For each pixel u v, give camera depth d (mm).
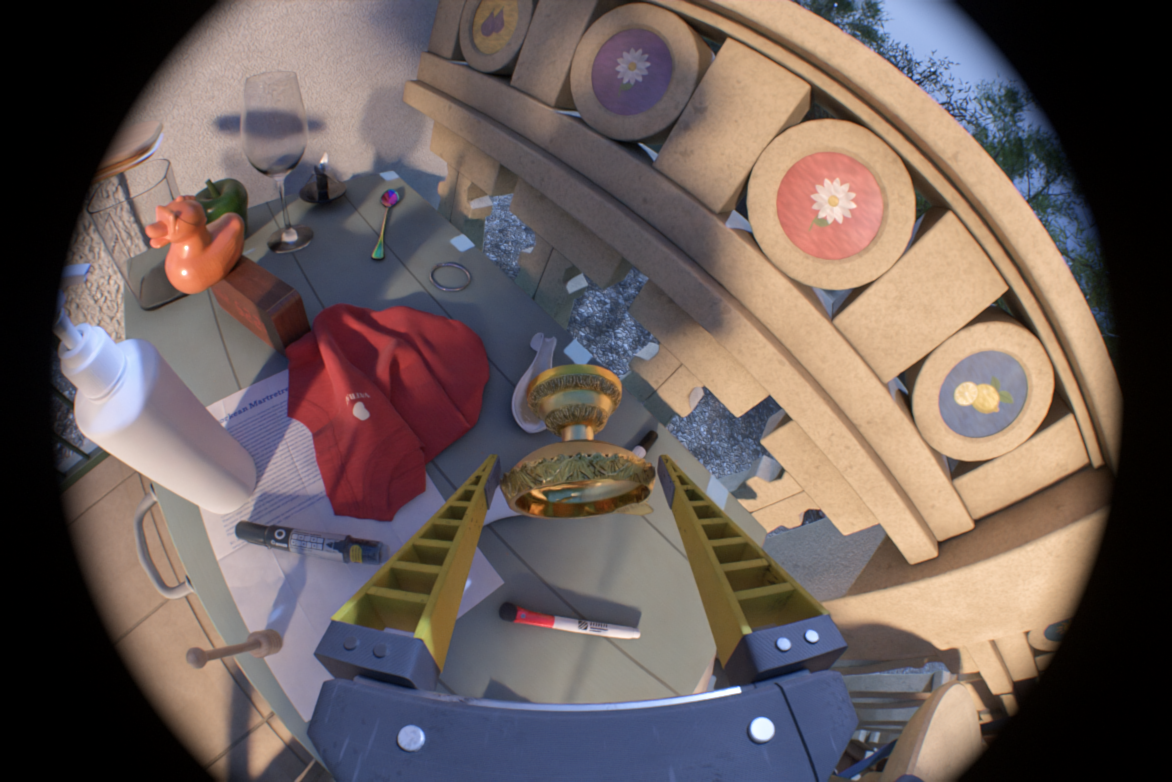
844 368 301
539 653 244
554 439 367
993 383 206
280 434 248
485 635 238
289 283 327
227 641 142
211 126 245
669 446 425
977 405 225
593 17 263
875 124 177
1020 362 177
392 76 417
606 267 449
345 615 74
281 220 367
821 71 178
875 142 191
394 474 264
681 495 143
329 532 229
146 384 95
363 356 314
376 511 252
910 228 208
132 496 385
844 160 220
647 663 268
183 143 224
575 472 148
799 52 175
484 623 243
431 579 97
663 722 51
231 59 198
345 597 208
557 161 379
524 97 355
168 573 370
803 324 310
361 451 253
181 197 150
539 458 151
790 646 68
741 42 206
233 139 289
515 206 488
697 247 342
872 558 380
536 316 457
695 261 353
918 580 282
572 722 51
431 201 740
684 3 200
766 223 294
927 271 214
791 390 331
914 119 141
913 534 292
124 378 84
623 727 50
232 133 281
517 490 157
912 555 301
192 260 181
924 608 282
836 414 313
